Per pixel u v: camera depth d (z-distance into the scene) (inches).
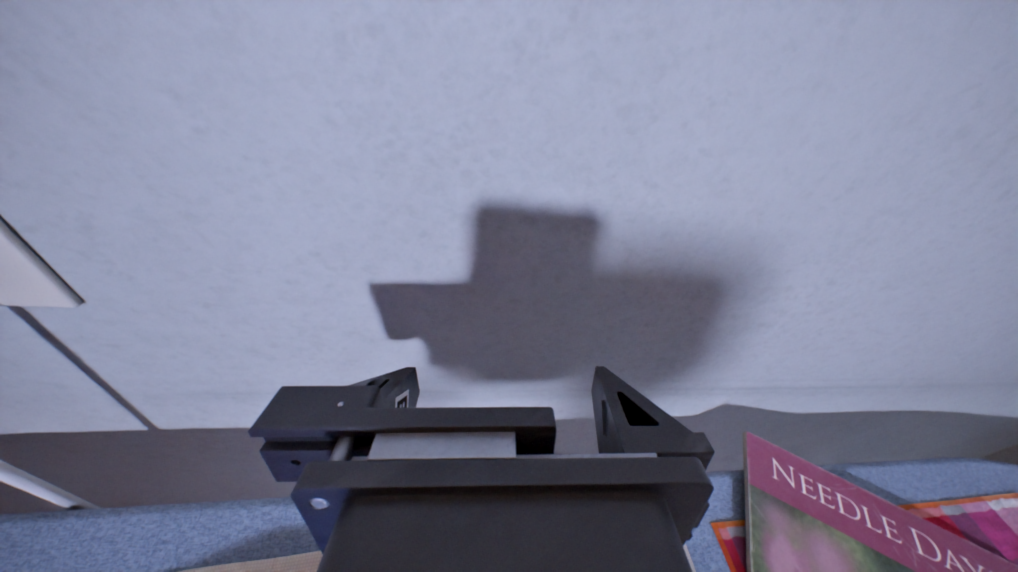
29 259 6.07
